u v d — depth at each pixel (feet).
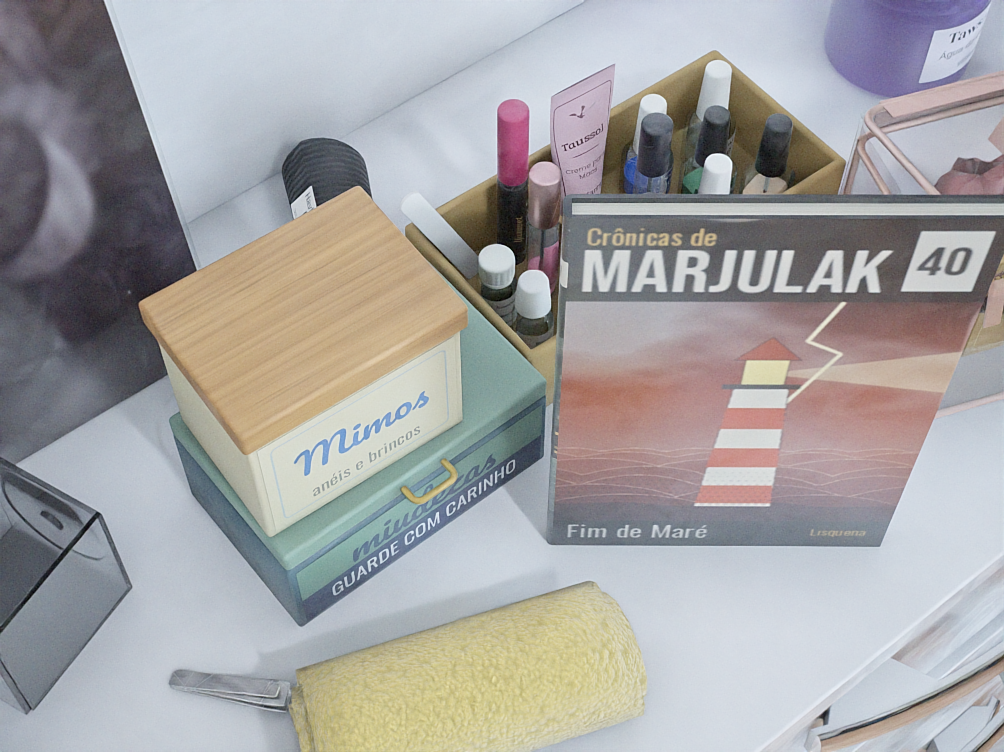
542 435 2.690
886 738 3.328
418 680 2.321
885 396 2.280
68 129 2.415
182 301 2.265
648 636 2.567
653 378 2.244
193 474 2.598
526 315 2.682
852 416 2.325
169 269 2.703
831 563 2.642
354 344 2.223
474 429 2.509
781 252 2.007
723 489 2.503
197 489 2.644
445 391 2.408
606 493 2.515
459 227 2.895
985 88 2.642
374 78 3.112
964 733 3.996
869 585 2.619
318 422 2.244
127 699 2.507
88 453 2.761
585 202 1.979
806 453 2.411
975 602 3.038
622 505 2.546
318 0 2.862
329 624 2.579
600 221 1.958
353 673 2.335
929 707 2.801
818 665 2.540
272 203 3.079
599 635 2.362
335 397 2.208
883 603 2.601
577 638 2.359
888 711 2.771
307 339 2.227
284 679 2.526
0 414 2.653
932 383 2.252
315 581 2.490
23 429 2.704
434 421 2.454
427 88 3.243
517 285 2.816
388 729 2.293
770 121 2.842
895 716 2.776
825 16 3.369
